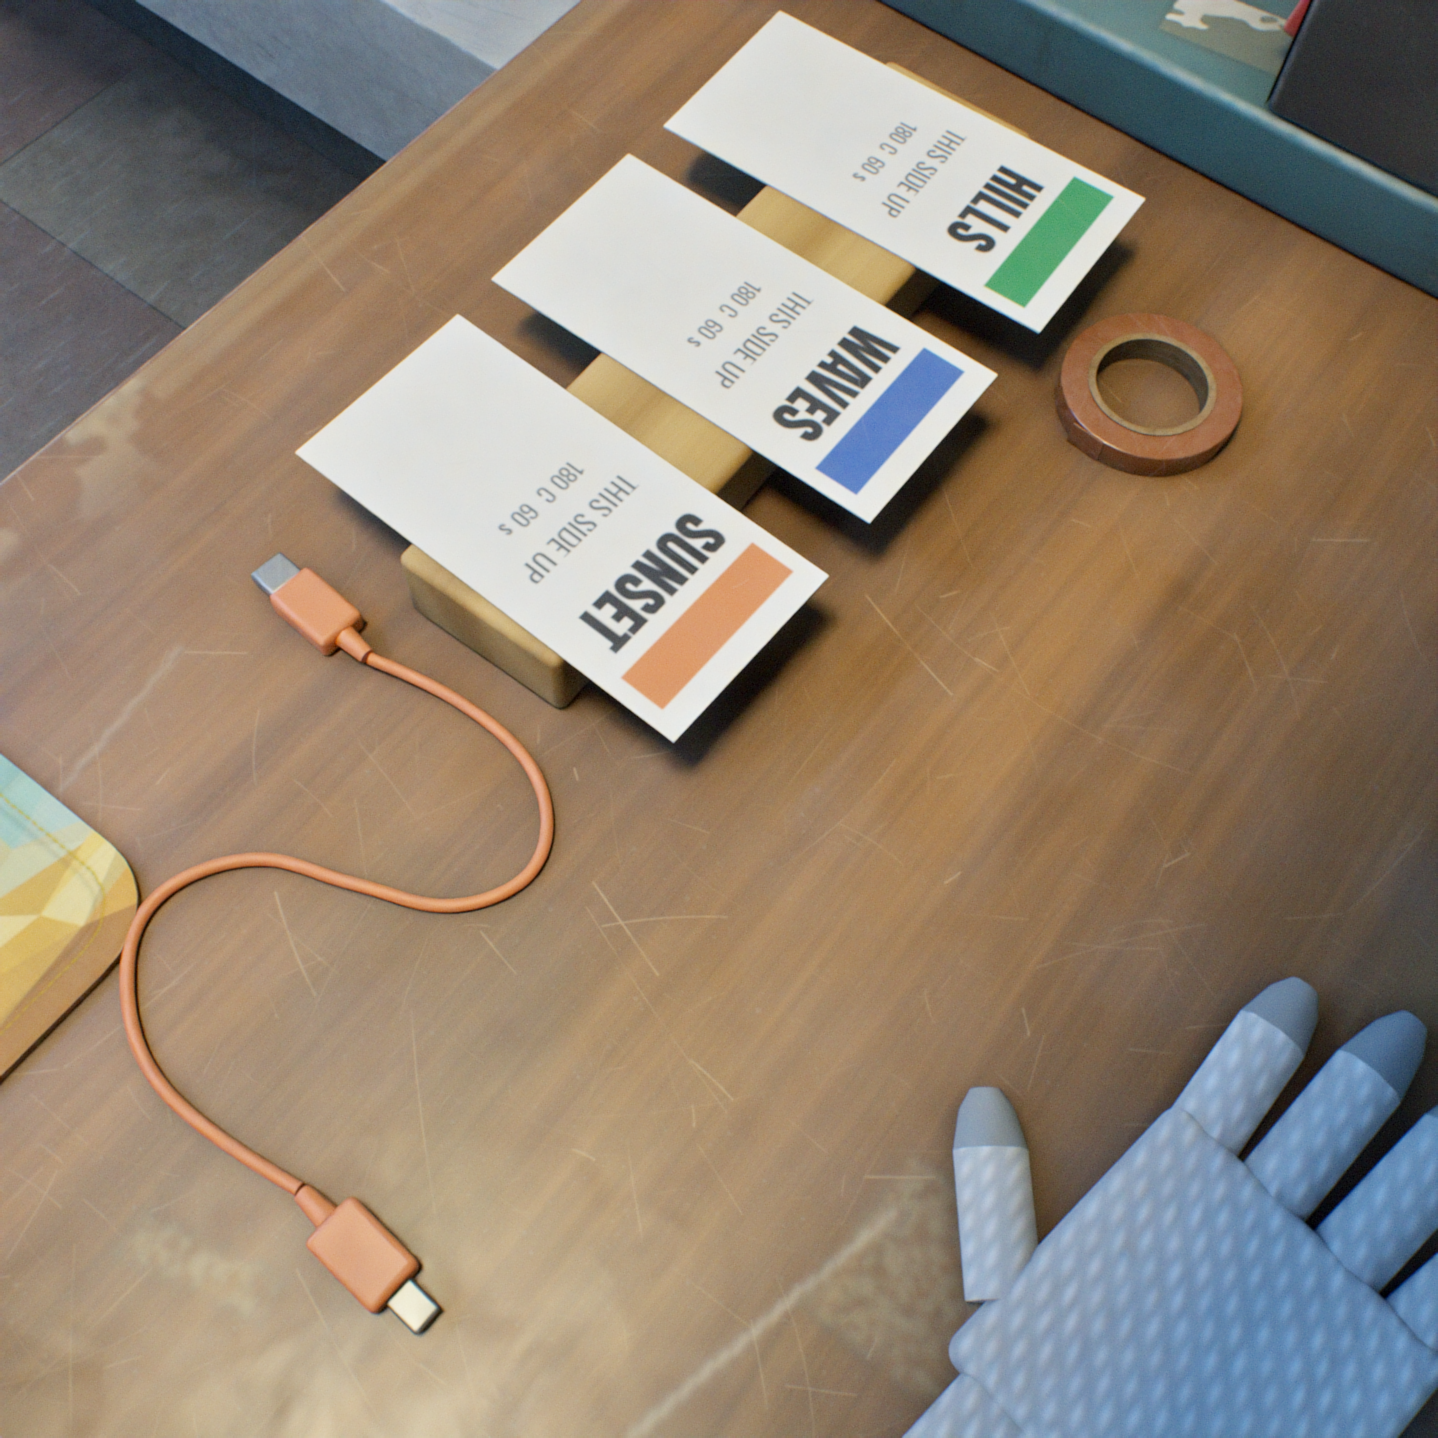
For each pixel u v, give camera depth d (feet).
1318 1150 1.343
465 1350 1.281
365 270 1.794
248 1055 1.384
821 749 1.536
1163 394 1.747
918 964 1.440
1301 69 1.720
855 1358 1.287
